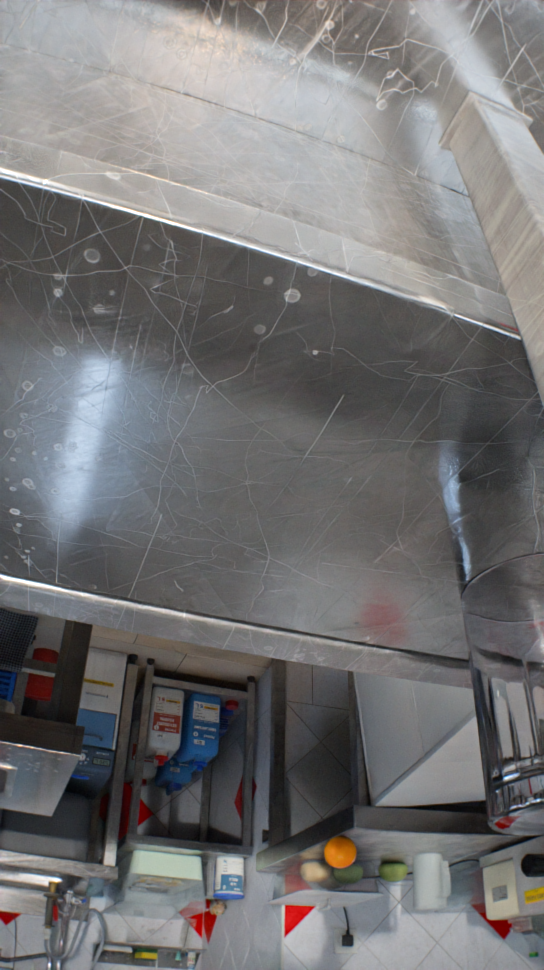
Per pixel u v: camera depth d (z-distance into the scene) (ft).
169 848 7.989
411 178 1.201
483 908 7.819
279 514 1.324
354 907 7.375
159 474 1.240
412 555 1.423
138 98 1.044
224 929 8.599
